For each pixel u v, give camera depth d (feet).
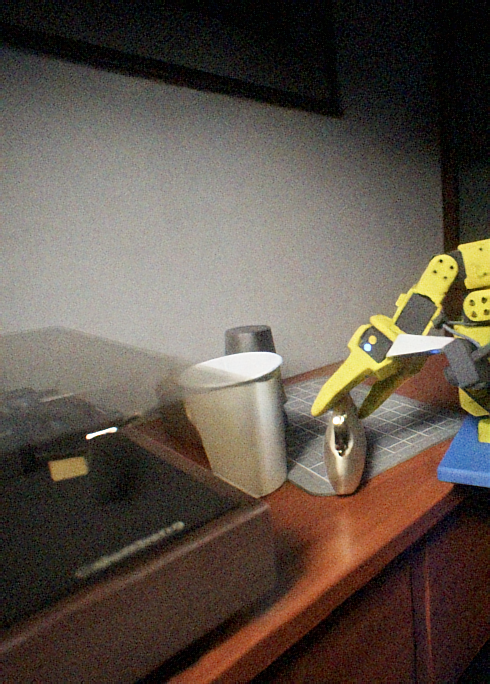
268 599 0.944
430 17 3.402
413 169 3.401
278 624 0.884
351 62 2.860
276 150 2.508
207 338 2.299
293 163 2.599
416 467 1.451
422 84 3.397
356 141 2.948
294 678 0.957
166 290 2.128
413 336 1.210
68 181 1.809
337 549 1.086
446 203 3.653
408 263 3.449
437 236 3.698
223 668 0.799
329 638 1.027
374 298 3.199
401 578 1.214
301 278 2.708
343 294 2.974
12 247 1.697
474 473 1.162
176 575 0.745
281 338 2.636
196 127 2.170
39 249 1.758
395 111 3.201
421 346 1.188
